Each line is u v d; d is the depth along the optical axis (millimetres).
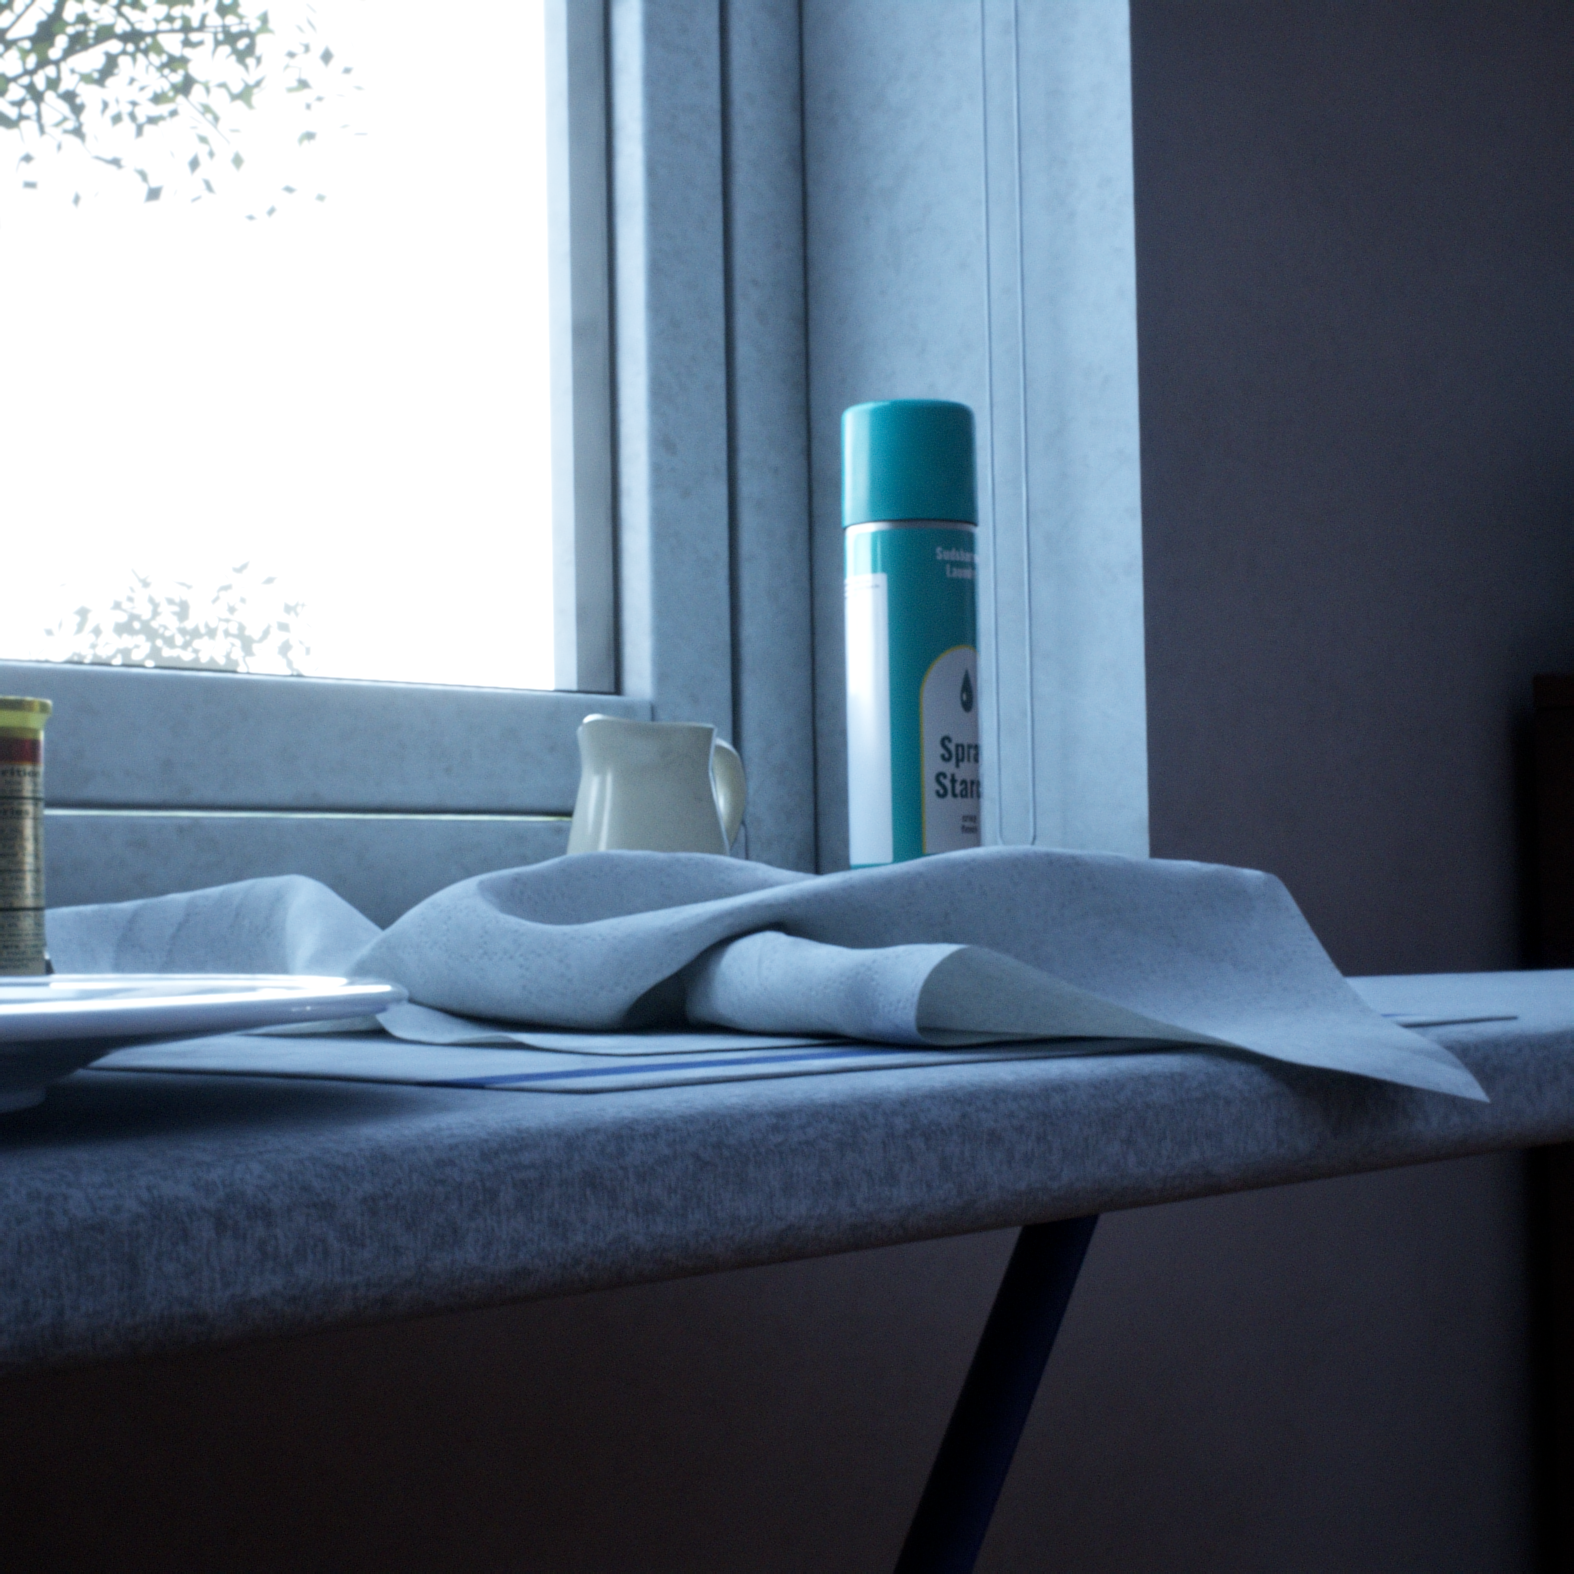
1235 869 728
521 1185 454
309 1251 423
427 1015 740
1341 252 1486
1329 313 1475
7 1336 386
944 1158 531
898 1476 1188
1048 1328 896
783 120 1474
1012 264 1397
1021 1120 550
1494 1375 1554
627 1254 472
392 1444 992
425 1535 1001
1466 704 1562
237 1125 454
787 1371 1141
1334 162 1485
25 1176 394
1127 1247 1312
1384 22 1529
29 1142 428
